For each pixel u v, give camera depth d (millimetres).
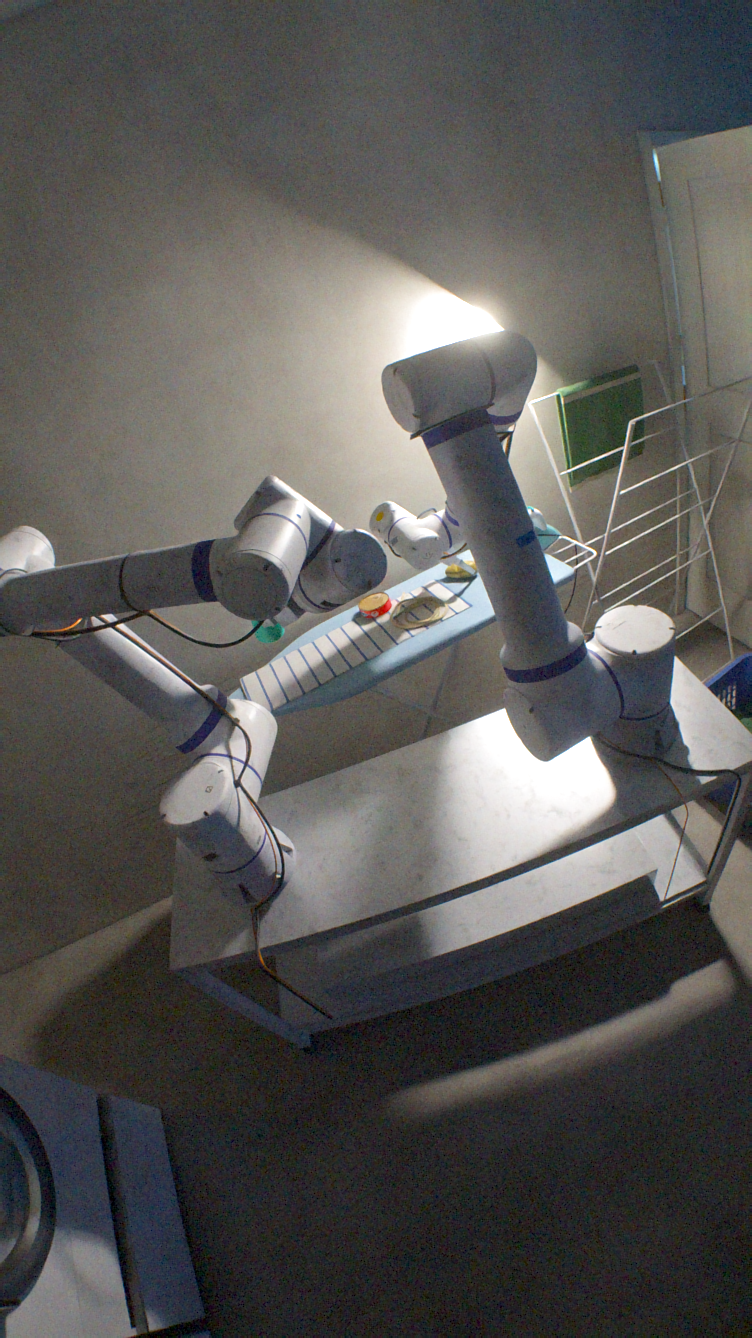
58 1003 1904
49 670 1497
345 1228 1081
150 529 1404
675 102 1097
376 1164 1205
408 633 1502
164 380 1210
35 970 2067
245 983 1779
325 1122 1336
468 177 1135
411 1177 1152
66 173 847
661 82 1048
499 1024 1417
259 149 958
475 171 1129
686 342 1607
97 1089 1575
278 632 1139
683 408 1783
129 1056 1656
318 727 1986
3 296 952
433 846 1076
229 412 1314
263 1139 1335
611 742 1027
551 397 1603
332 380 1360
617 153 1176
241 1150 1321
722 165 1031
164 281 1076
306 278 1184
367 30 830
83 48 684
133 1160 1171
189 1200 1220
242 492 1445
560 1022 1358
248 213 1045
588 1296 787
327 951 1458
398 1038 1481
